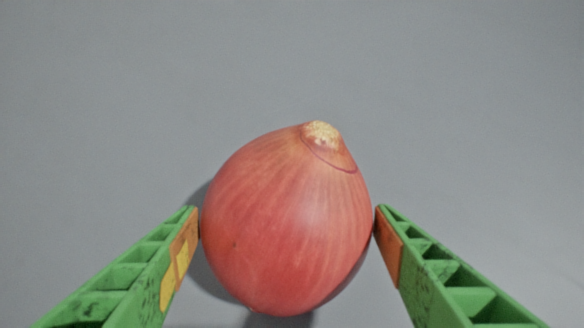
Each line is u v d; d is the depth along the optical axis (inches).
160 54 9.20
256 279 4.34
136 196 7.70
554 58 7.68
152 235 4.29
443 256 3.87
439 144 7.26
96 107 8.79
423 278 3.49
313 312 6.34
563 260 6.15
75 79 9.24
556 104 7.27
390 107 7.74
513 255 6.28
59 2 10.51
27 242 7.61
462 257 6.38
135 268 3.57
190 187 7.61
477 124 7.32
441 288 3.18
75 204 7.81
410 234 4.53
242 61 8.76
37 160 8.40
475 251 6.39
